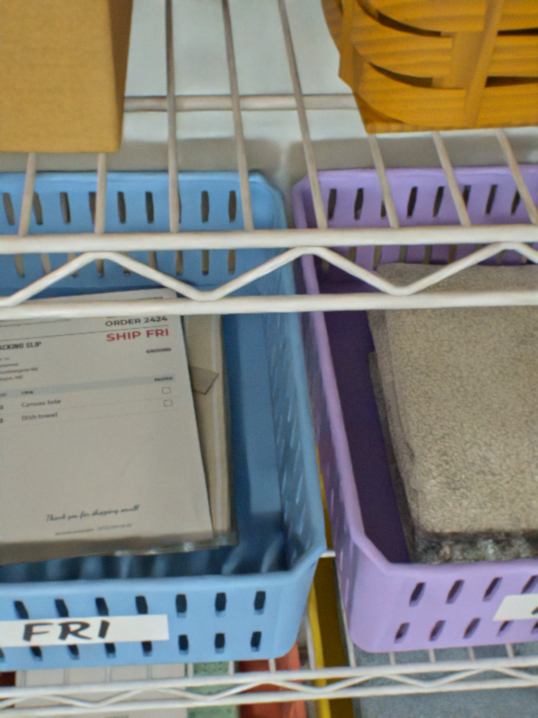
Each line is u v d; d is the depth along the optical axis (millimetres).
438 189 789
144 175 697
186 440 624
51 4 291
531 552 596
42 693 555
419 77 366
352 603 552
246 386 706
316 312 611
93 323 689
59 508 586
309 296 335
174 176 328
